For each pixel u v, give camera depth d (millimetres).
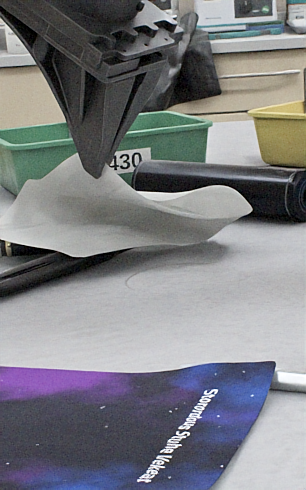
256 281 657
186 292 644
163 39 650
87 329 589
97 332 582
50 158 936
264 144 1032
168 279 675
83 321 603
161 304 624
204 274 681
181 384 489
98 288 666
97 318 607
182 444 431
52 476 410
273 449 424
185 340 559
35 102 2779
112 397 485
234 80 2717
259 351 535
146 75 650
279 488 392
